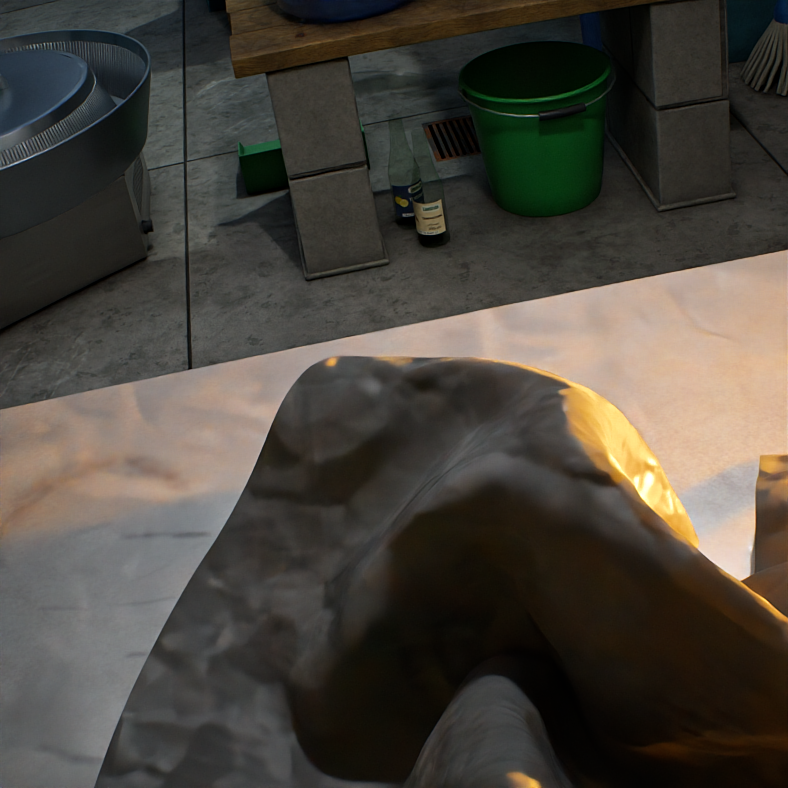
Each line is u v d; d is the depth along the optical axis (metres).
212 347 2.240
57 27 3.796
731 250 2.254
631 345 0.555
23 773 0.413
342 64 2.138
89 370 2.240
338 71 2.144
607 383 0.536
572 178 2.382
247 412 0.556
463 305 2.232
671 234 2.324
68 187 2.288
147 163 2.887
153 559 0.489
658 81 2.238
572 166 2.364
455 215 2.487
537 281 2.260
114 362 2.248
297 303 2.314
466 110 2.864
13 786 0.409
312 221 2.303
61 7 3.956
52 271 2.399
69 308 2.421
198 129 2.996
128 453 0.545
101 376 2.219
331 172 2.256
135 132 2.407
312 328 2.242
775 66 2.706
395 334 0.587
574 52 2.443
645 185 2.457
